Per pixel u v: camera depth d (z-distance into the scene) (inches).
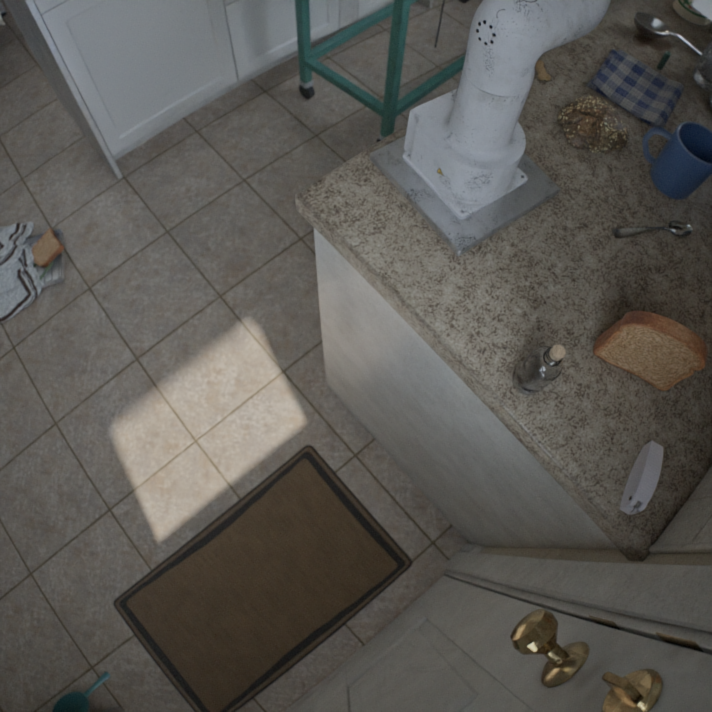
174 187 70.04
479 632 30.13
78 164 71.37
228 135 73.64
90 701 46.81
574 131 28.60
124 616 50.22
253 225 68.11
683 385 24.05
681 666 13.18
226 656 49.45
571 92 30.95
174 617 50.59
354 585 52.75
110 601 51.01
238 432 58.46
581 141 28.64
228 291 64.63
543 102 30.40
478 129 22.58
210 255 66.31
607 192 28.06
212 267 65.70
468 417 30.24
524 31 17.38
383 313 30.50
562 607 23.92
